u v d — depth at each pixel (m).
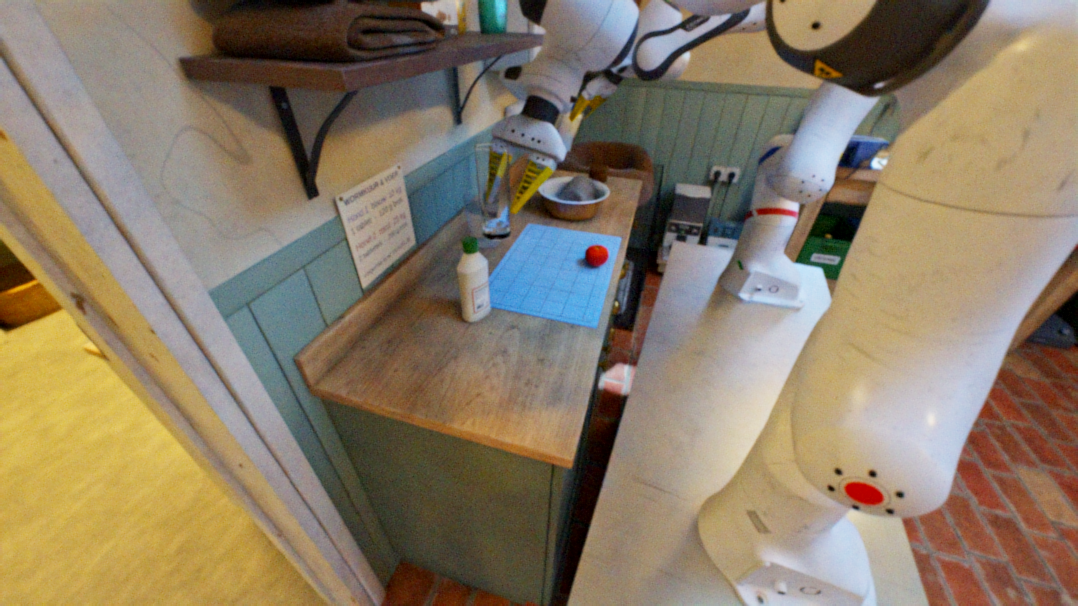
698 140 2.412
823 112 0.814
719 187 2.540
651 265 2.754
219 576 1.217
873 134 2.151
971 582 1.246
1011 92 0.217
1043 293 1.894
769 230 0.969
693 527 0.592
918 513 0.292
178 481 1.453
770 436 0.456
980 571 1.271
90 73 0.387
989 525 1.387
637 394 0.795
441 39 0.601
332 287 0.747
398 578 1.223
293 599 1.174
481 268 0.814
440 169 1.044
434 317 0.888
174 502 1.393
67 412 1.684
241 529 1.326
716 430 0.730
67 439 1.581
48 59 0.347
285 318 0.657
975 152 0.233
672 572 0.544
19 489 1.418
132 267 0.443
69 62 0.359
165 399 0.587
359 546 1.014
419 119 0.926
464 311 0.862
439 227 1.099
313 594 1.185
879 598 0.525
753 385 0.821
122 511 1.365
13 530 1.309
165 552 1.267
